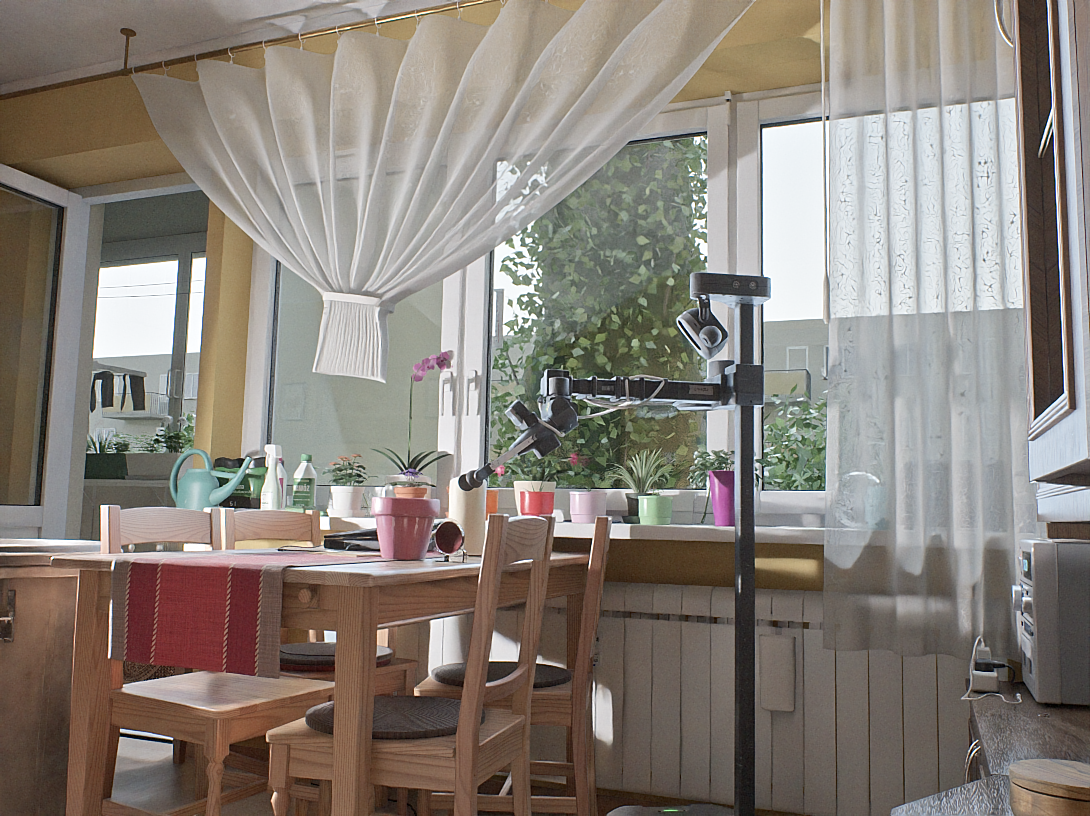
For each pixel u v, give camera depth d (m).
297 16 3.192
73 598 2.183
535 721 2.134
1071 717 1.691
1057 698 1.781
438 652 2.819
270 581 1.618
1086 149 0.728
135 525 2.172
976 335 2.202
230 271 3.479
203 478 3.102
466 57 2.989
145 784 2.902
